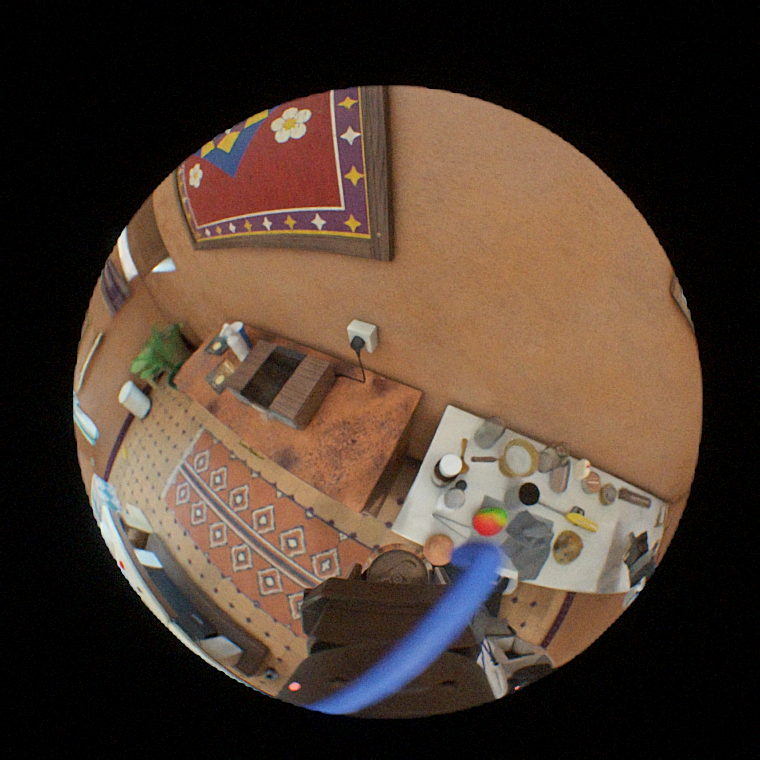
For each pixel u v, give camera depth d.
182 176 0.293
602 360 0.363
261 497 1.349
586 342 0.360
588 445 0.567
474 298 0.426
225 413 0.750
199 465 1.447
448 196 0.287
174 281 0.988
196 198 0.404
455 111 0.141
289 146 0.256
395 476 1.210
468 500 0.594
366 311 0.597
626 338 0.294
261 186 0.356
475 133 0.172
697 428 0.201
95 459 1.067
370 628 0.087
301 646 0.875
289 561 1.157
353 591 0.120
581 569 0.448
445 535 0.514
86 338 0.713
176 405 1.731
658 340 0.238
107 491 0.720
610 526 0.495
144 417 1.659
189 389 0.813
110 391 1.284
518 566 0.488
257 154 0.273
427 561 0.190
